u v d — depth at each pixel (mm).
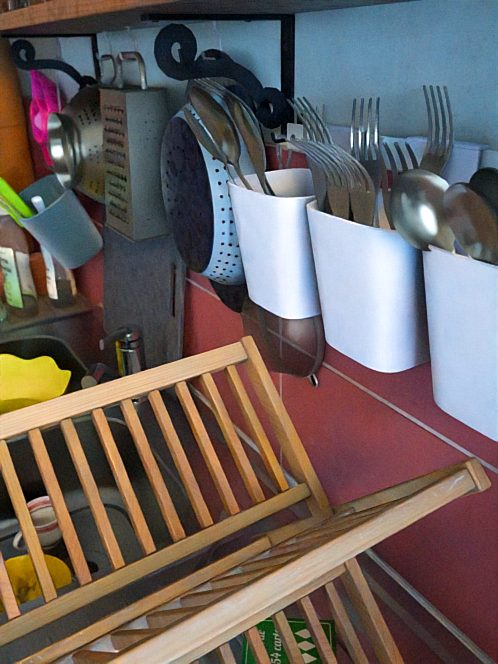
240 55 736
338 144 574
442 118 462
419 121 527
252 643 507
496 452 527
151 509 980
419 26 505
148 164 861
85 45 1175
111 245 1234
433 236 383
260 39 694
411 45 516
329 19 592
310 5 512
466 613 609
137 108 830
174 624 320
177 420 1007
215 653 626
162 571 726
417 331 462
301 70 645
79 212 1210
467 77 477
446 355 400
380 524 382
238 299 856
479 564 577
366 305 456
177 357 1029
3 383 1261
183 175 762
